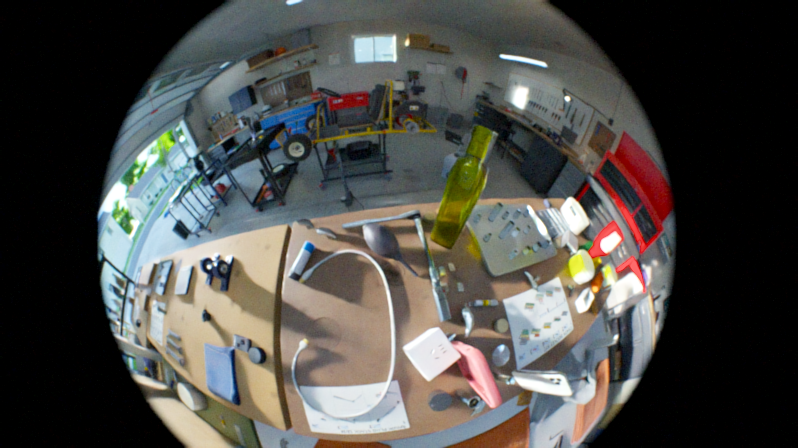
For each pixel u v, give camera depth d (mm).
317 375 220
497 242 371
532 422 123
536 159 1671
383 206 1699
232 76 1168
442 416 168
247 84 1554
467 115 3193
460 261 349
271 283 323
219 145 2080
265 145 1259
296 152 1254
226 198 2064
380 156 1745
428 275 334
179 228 1366
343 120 1353
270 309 288
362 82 2394
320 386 207
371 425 164
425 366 188
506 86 1878
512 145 2541
